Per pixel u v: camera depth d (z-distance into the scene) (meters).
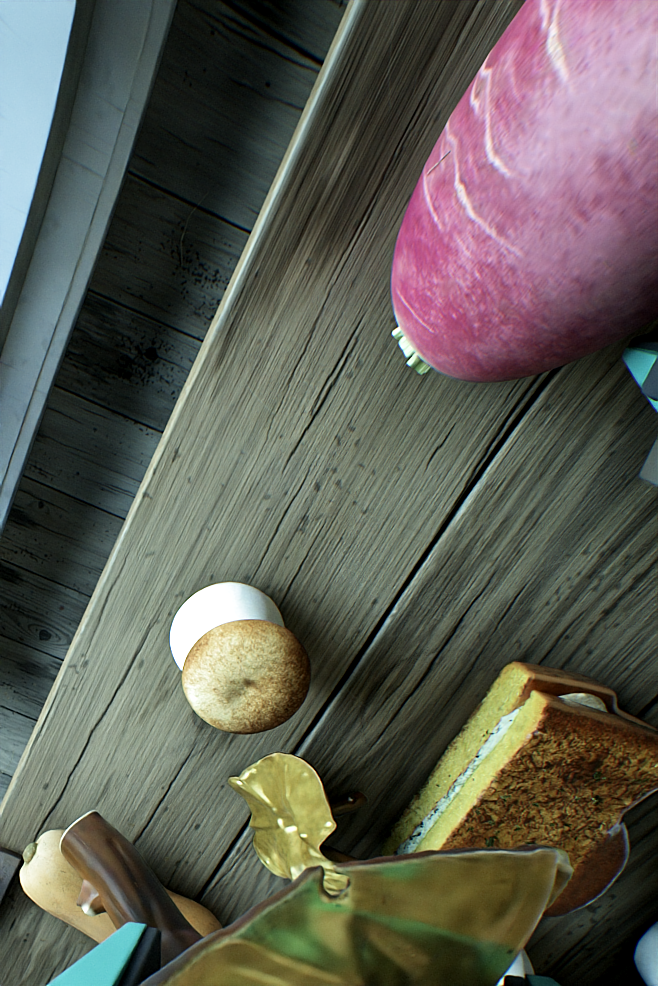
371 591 0.367
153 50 0.852
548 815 0.361
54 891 0.420
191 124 0.977
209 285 1.046
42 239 0.919
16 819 0.455
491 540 0.350
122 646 0.395
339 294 0.313
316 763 0.414
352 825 0.430
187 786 0.430
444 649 0.376
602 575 0.352
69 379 1.120
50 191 0.891
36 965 0.510
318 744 0.408
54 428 1.155
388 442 0.336
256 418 0.337
